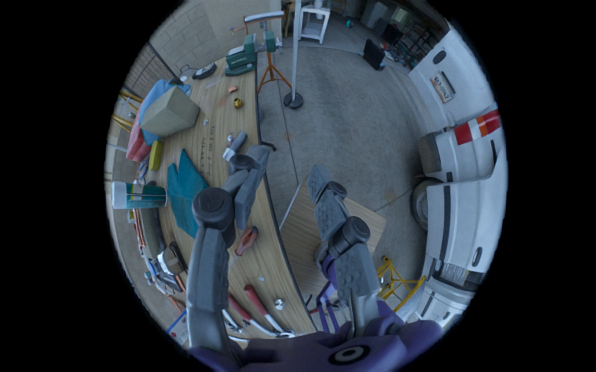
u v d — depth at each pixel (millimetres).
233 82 227
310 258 378
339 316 796
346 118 1095
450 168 469
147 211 104
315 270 373
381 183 1056
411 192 1114
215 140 204
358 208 424
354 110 1127
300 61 1154
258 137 217
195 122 200
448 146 457
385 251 973
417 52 1329
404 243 1018
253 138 216
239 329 119
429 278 546
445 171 533
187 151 189
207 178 192
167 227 149
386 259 888
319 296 287
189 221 159
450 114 379
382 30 1819
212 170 196
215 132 206
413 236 1051
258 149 59
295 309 175
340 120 1081
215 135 205
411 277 975
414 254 1025
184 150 186
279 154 963
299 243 381
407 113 1318
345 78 1196
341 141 1050
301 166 974
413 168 1168
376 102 1209
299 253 376
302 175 965
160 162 166
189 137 194
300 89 1078
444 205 474
